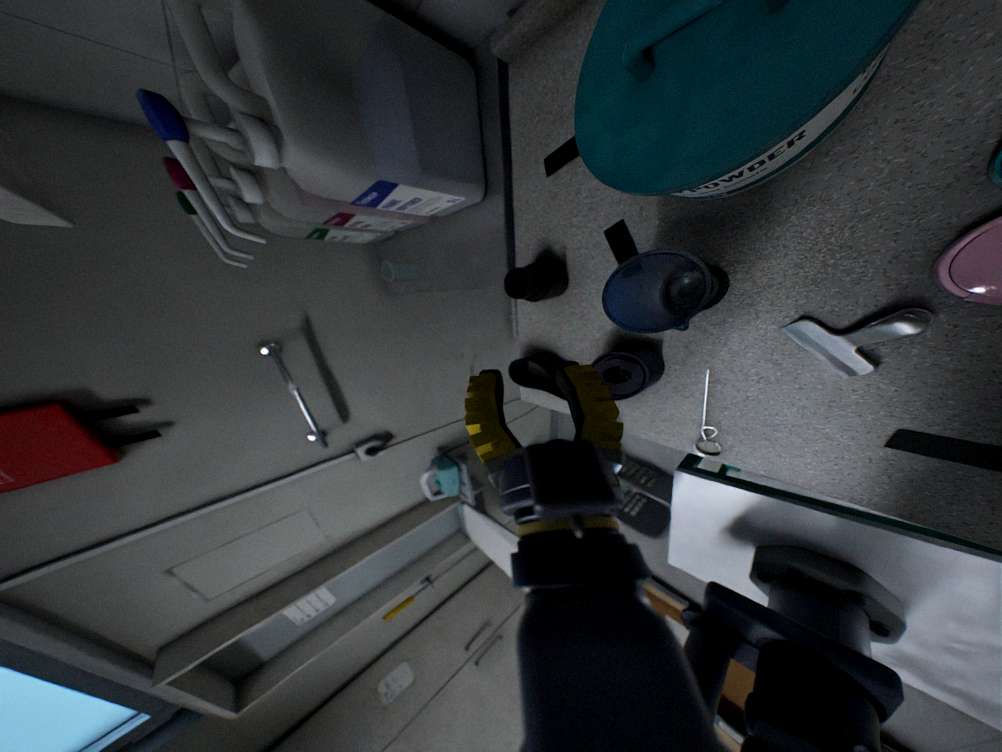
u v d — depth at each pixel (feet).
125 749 2.748
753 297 0.863
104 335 1.696
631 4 0.528
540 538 0.301
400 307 2.850
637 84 0.568
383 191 1.193
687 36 0.497
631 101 0.585
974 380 0.655
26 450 1.575
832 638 1.177
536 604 0.263
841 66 0.408
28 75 1.180
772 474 1.027
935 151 0.576
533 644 0.233
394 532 3.554
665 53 0.524
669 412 1.203
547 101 1.036
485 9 0.991
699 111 0.524
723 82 0.490
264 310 2.151
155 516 2.142
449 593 5.442
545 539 0.297
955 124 0.552
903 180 0.614
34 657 2.087
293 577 3.036
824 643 1.142
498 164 1.283
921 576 1.229
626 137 0.616
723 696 4.248
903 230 0.639
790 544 1.550
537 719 0.203
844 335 0.740
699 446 1.173
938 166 0.580
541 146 1.117
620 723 0.194
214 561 2.518
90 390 1.732
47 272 1.502
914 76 0.560
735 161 0.519
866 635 1.220
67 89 1.264
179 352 1.928
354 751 3.649
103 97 1.322
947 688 1.328
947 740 3.448
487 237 1.508
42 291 1.512
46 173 1.409
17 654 2.024
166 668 2.323
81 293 1.593
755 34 0.448
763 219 0.782
